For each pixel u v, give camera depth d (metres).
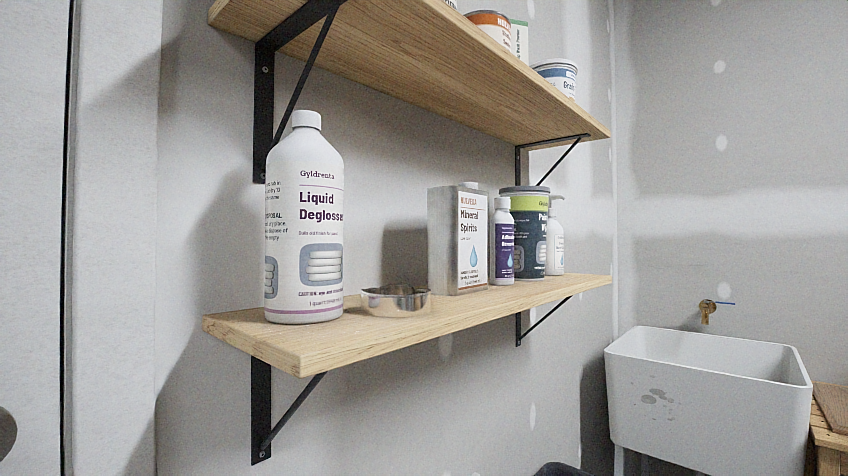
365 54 0.503
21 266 0.316
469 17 0.637
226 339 0.373
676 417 1.128
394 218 0.657
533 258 0.769
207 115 0.431
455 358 0.787
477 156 0.859
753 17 1.426
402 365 0.668
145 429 0.368
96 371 0.341
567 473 1.064
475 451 0.841
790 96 1.354
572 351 1.301
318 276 0.380
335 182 0.398
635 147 1.707
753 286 1.420
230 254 0.449
